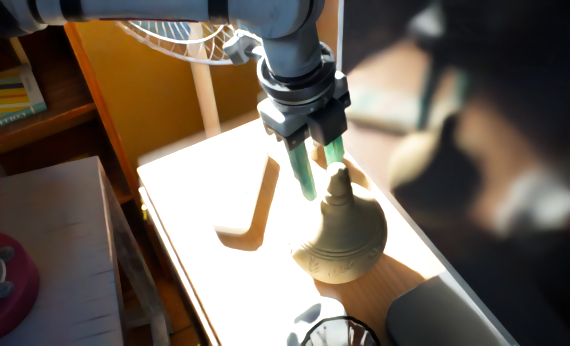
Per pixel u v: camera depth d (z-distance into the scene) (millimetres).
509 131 514
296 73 557
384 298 781
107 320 942
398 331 739
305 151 647
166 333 1526
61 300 963
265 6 502
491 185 571
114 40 1485
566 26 413
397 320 747
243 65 1740
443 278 777
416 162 676
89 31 1436
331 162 702
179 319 1696
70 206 1064
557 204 501
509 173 539
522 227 557
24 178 1101
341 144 682
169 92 1682
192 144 1872
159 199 877
